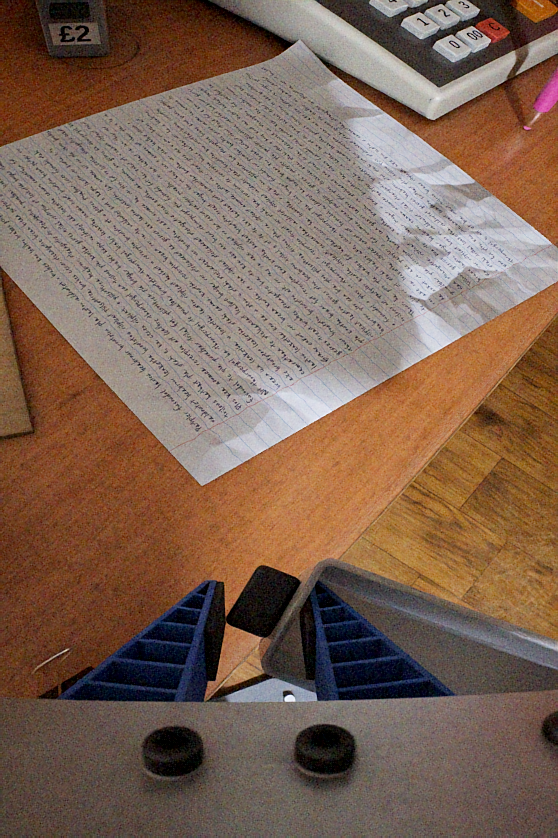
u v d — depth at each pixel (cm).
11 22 32.5
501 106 35.4
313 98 33.0
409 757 5.4
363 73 32.7
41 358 25.1
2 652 20.9
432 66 31.6
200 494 24.1
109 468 23.9
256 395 25.9
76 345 25.5
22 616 21.5
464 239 30.6
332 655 11.6
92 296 26.4
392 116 33.5
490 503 108.8
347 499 24.9
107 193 28.5
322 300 28.0
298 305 27.7
